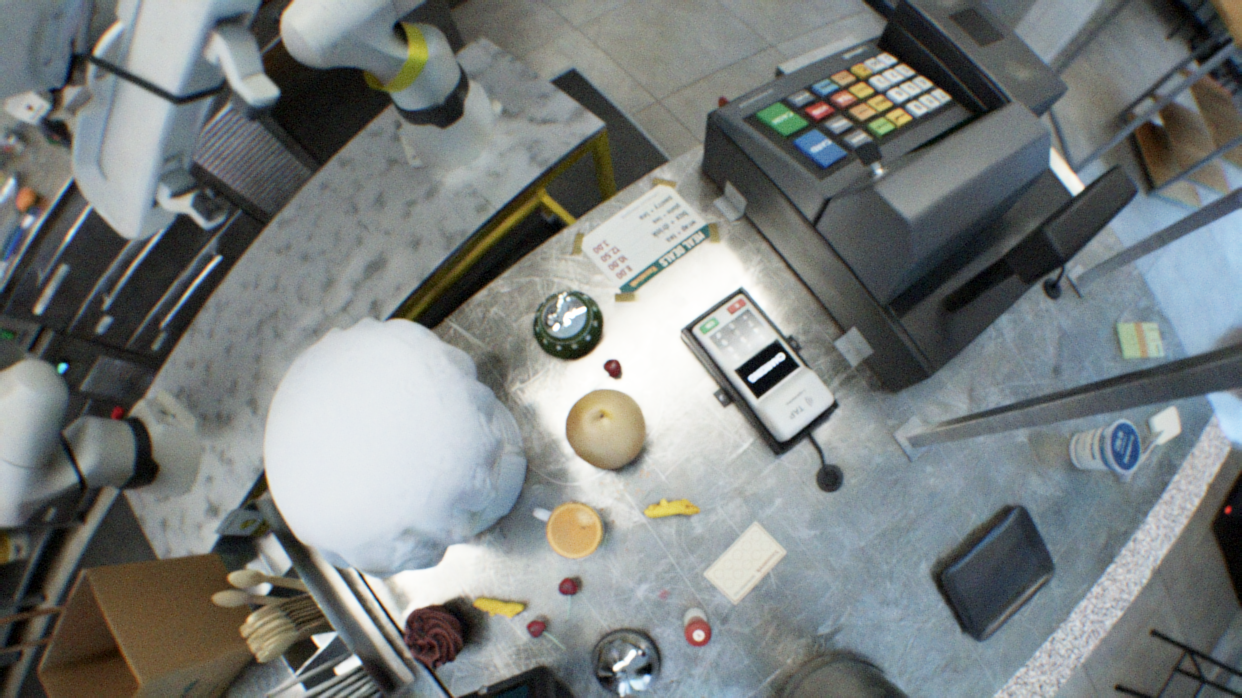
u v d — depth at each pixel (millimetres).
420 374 368
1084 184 1662
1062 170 674
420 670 589
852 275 531
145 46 109
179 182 177
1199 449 673
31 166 541
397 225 707
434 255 709
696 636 534
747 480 622
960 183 402
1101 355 662
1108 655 1589
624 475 614
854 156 478
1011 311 653
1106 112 1701
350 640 521
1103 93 1709
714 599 614
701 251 629
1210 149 1467
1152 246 498
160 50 113
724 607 615
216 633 486
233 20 129
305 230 696
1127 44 1757
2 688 1224
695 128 1563
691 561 615
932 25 436
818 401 577
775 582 619
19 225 516
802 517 624
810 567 623
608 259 621
